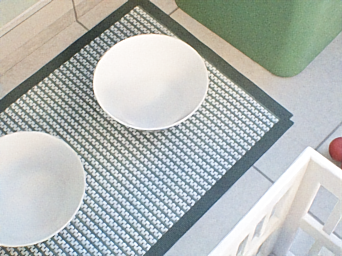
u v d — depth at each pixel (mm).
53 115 849
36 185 786
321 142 833
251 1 799
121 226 770
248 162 813
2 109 855
